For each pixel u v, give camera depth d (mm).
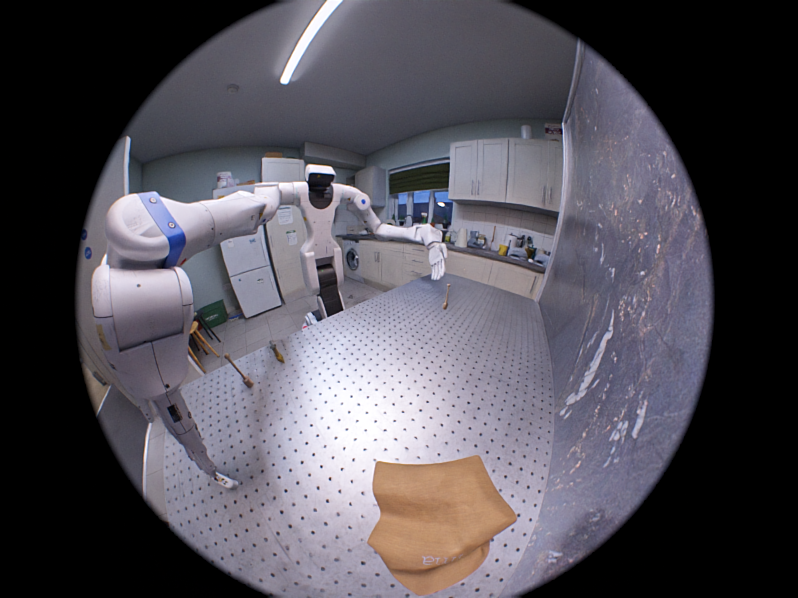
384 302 648
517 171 932
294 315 1834
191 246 90
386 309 597
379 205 2452
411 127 1415
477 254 1307
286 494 94
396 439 210
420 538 55
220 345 1139
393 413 249
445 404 262
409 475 133
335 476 139
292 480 116
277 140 1241
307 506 88
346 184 2612
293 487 107
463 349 407
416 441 200
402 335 461
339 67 400
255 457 126
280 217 1605
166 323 50
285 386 272
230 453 110
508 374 310
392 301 663
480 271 1370
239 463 104
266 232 1683
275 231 1629
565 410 160
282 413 216
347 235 2701
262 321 1652
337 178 2426
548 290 551
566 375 214
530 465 121
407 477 130
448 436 204
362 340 435
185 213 70
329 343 415
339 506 99
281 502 80
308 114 929
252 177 1371
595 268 198
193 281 1179
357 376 323
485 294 752
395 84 658
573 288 306
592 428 76
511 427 195
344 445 187
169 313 53
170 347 53
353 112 1058
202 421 129
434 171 1733
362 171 2194
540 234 1202
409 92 762
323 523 71
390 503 102
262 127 855
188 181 660
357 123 1294
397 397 280
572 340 244
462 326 502
